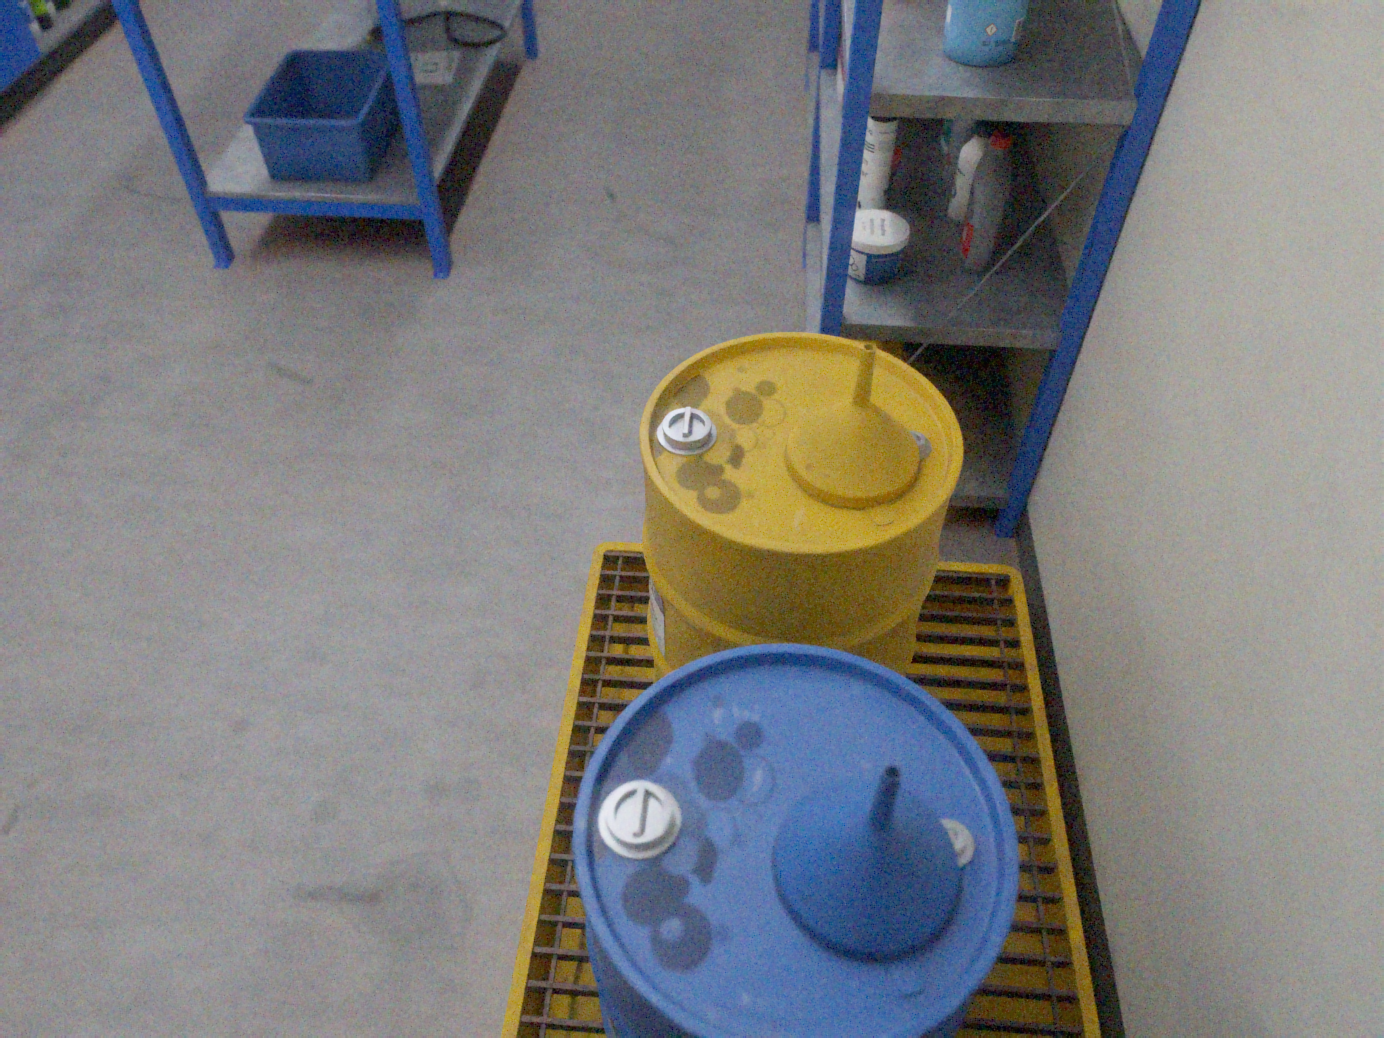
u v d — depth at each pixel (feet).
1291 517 3.437
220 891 5.370
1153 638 4.532
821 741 3.311
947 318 5.722
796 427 4.182
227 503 7.221
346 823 5.620
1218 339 4.063
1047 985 4.974
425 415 7.827
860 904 2.798
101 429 7.734
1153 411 4.684
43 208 9.797
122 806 5.691
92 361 8.269
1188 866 4.055
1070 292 5.621
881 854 2.779
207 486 7.333
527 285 8.943
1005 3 4.761
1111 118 4.815
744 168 10.251
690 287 8.915
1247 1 3.982
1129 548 4.880
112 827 5.609
